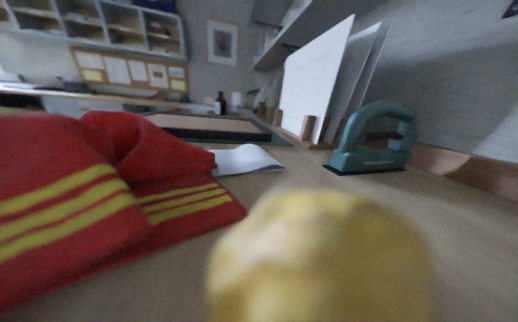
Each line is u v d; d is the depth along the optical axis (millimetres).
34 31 1321
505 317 77
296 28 580
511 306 82
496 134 236
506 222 156
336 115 353
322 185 191
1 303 57
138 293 71
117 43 1474
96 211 86
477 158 236
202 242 99
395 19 377
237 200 136
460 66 273
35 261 67
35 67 1576
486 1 246
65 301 66
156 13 1400
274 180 190
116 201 90
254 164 210
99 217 85
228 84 2001
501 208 182
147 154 145
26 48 1500
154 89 1860
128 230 81
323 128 374
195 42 1727
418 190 206
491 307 81
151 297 70
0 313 59
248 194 156
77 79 1686
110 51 1627
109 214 86
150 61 1722
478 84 253
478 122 253
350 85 318
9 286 59
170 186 147
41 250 71
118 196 92
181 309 67
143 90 1853
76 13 1438
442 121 294
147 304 68
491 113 241
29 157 93
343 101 335
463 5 270
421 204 172
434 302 80
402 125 239
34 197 85
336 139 398
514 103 222
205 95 2012
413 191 201
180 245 96
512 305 83
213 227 107
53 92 1414
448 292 86
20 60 1531
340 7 436
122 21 1531
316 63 350
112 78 1728
